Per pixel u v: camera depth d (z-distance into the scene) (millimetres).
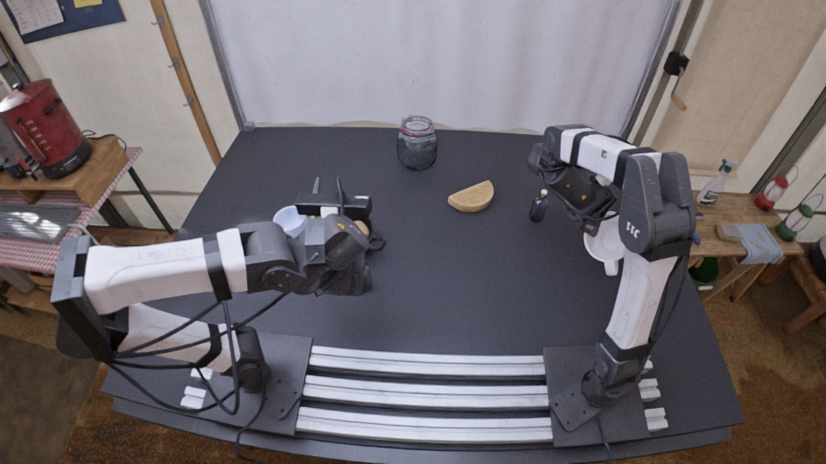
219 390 609
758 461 1124
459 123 1262
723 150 1461
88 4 1029
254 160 1154
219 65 1075
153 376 654
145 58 1251
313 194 591
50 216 1080
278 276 416
